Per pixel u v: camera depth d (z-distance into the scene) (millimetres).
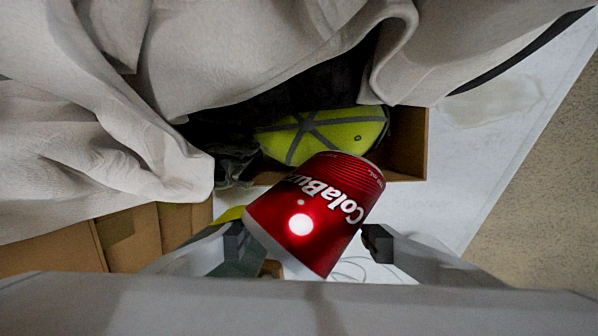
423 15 59
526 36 78
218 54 60
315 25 57
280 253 56
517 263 908
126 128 115
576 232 808
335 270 315
